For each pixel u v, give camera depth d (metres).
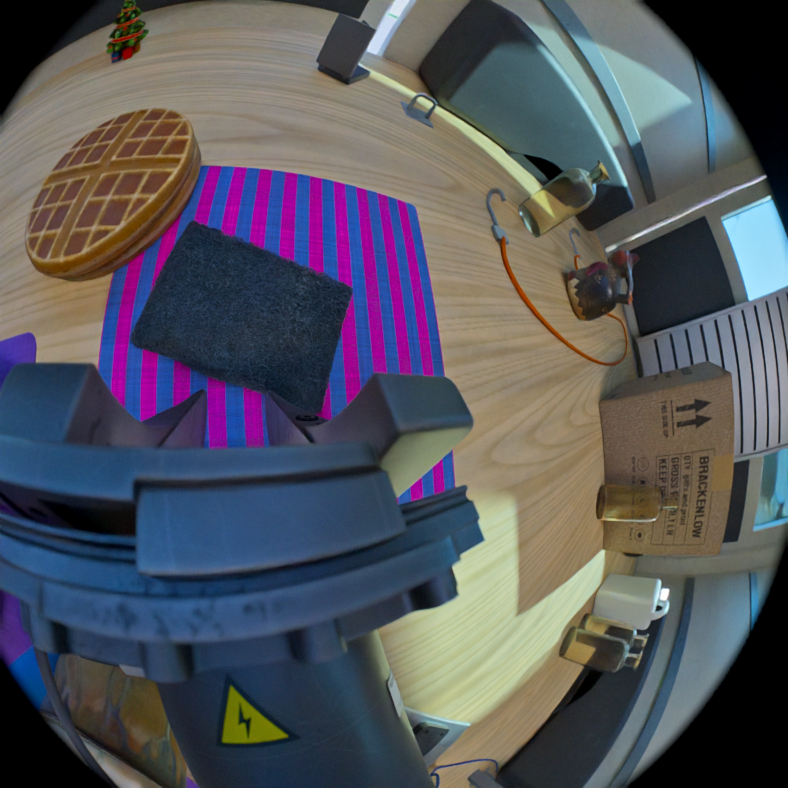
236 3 0.157
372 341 0.217
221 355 0.156
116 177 0.101
